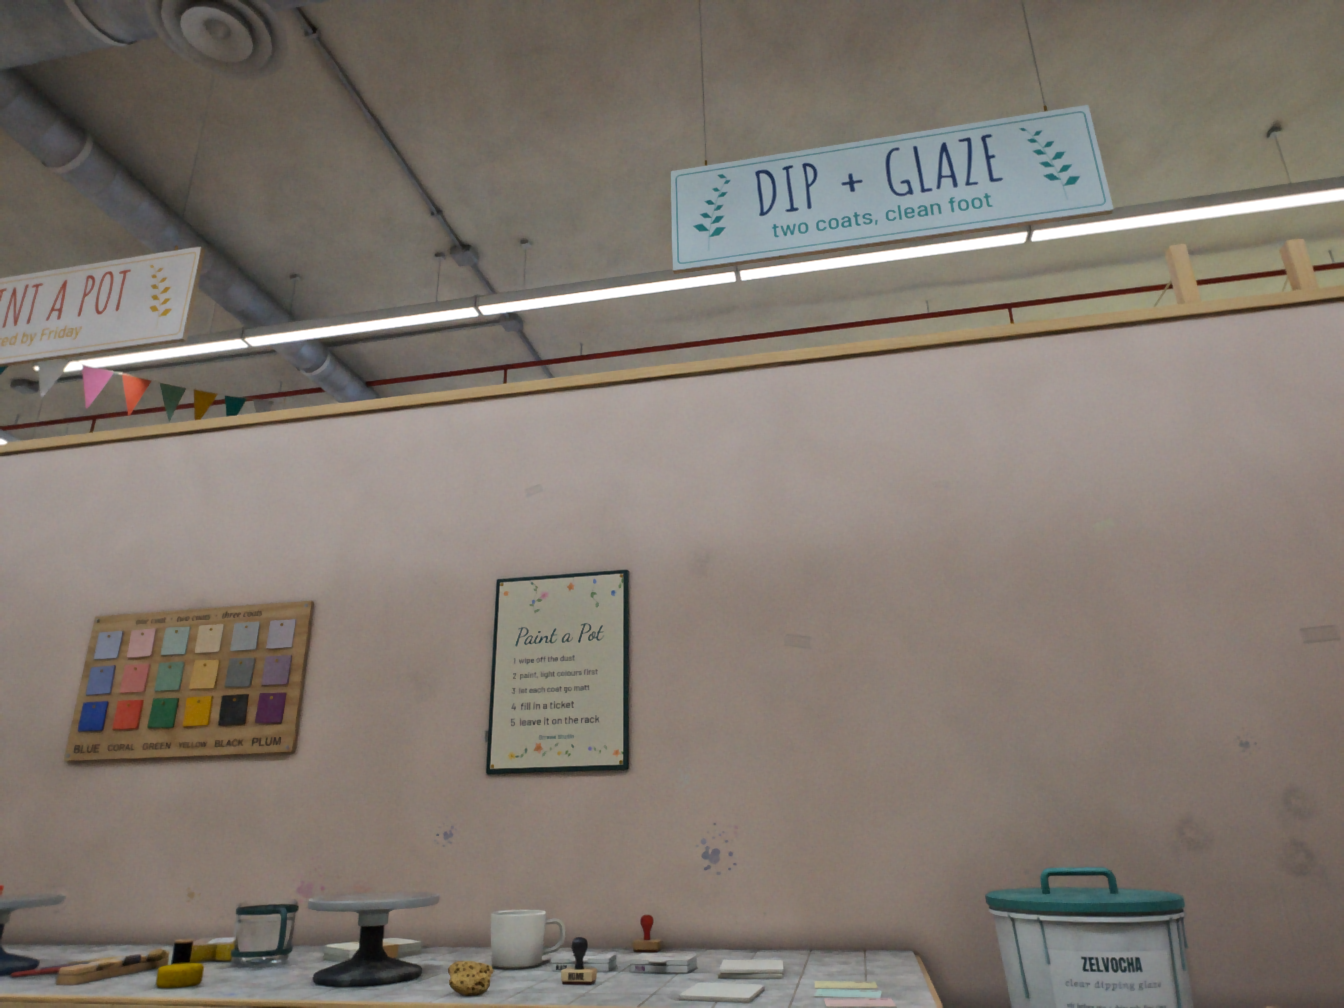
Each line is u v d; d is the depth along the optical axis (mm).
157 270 2709
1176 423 1857
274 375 5189
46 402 5460
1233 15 2971
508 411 2209
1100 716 1693
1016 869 1632
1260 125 3447
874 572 1879
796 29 2993
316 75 3139
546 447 2150
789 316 4684
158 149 3464
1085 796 1651
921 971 1386
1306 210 3936
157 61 3070
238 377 5204
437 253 4119
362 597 2111
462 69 3125
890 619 1838
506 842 1841
